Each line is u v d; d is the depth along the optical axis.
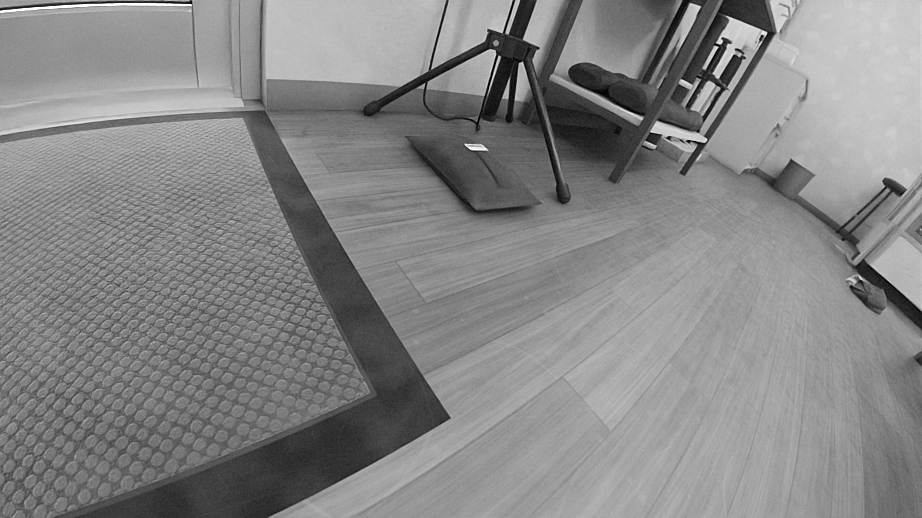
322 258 0.343
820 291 0.778
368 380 0.256
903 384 0.535
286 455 0.199
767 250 0.866
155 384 0.198
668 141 1.395
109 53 0.432
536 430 0.265
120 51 0.442
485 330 0.333
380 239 0.394
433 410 0.255
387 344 0.289
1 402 0.143
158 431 0.178
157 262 0.271
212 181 0.379
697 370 0.374
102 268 0.245
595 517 0.219
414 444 0.231
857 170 1.843
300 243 0.347
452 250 0.417
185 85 0.551
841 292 0.863
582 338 0.363
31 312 0.192
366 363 0.267
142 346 0.213
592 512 0.222
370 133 0.623
